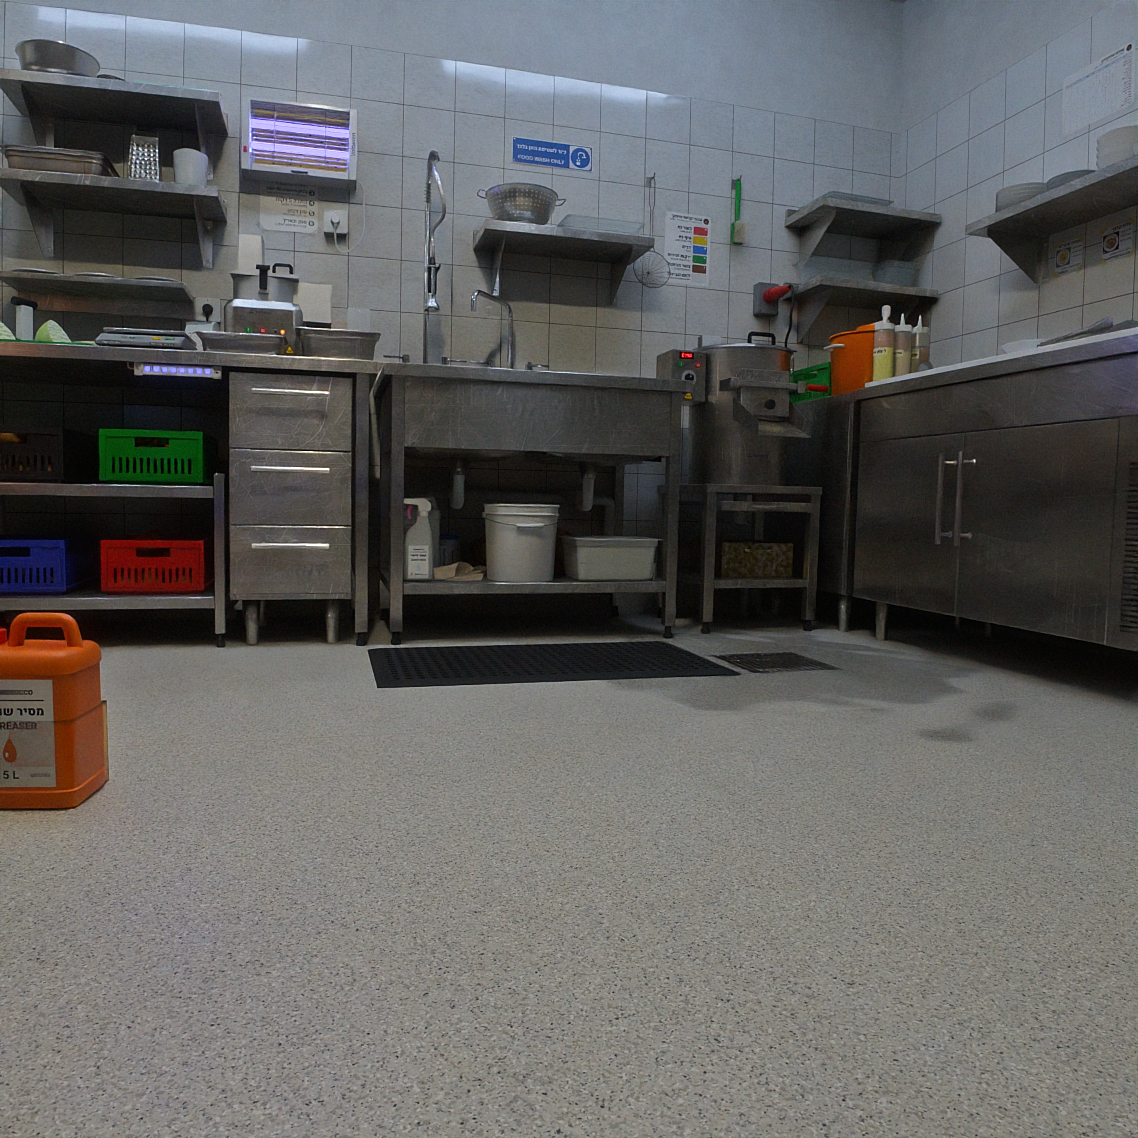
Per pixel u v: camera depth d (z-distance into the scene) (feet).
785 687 7.305
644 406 9.550
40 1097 2.095
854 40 12.242
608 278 11.509
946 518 8.542
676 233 11.719
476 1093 2.184
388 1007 2.557
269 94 10.186
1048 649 9.528
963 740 5.684
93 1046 2.311
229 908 3.150
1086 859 3.727
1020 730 5.960
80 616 10.050
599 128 11.319
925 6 11.948
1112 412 6.668
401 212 10.715
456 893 3.332
